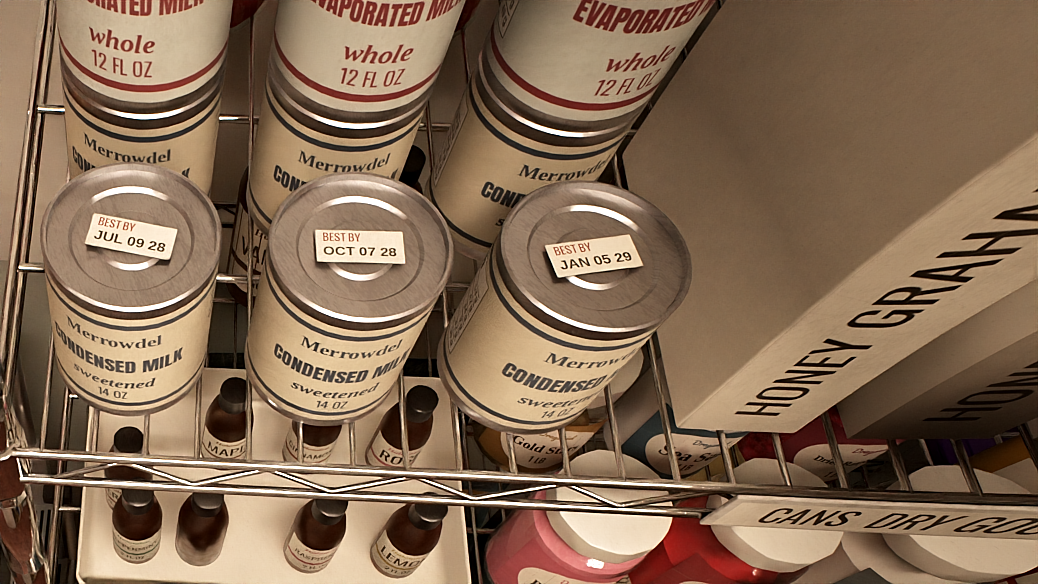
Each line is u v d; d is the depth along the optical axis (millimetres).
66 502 1359
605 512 444
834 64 351
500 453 735
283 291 365
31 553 539
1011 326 364
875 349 368
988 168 291
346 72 369
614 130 392
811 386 392
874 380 415
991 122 293
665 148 452
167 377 404
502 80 390
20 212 478
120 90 382
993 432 423
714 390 401
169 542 725
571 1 347
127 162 382
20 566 553
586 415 736
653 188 460
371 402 417
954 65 307
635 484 418
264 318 392
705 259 413
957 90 305
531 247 372
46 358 1185
